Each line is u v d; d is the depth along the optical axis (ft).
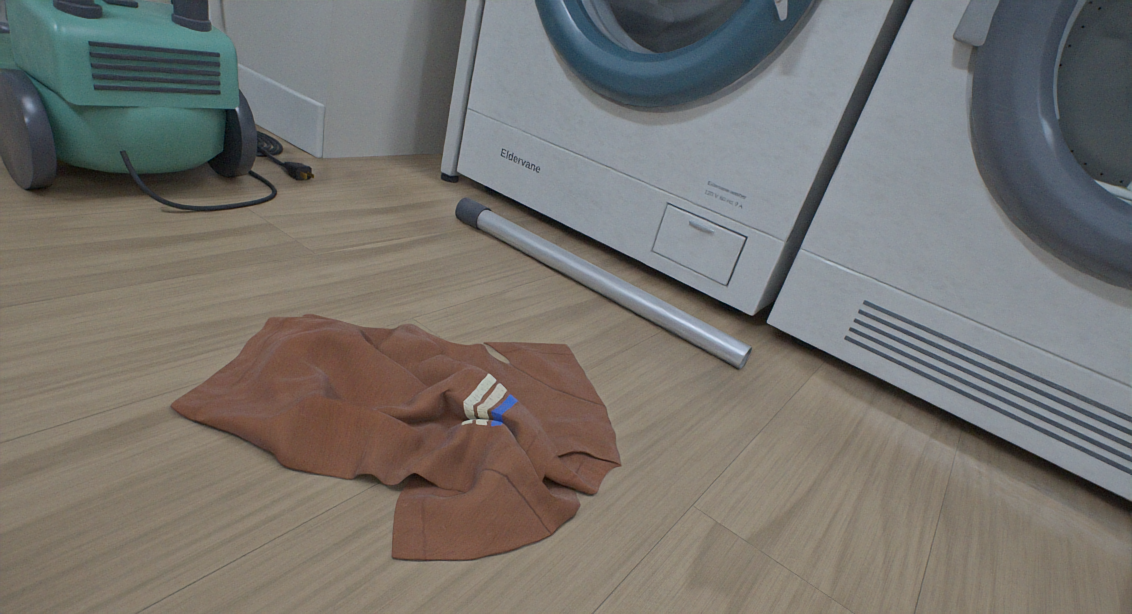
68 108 2.305
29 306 1.817
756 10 2.434
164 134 2.496
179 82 2.462
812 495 1.946
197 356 1.806
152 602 1.160
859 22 2.365
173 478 1.414
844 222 2.575
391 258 2.688
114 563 1.207
